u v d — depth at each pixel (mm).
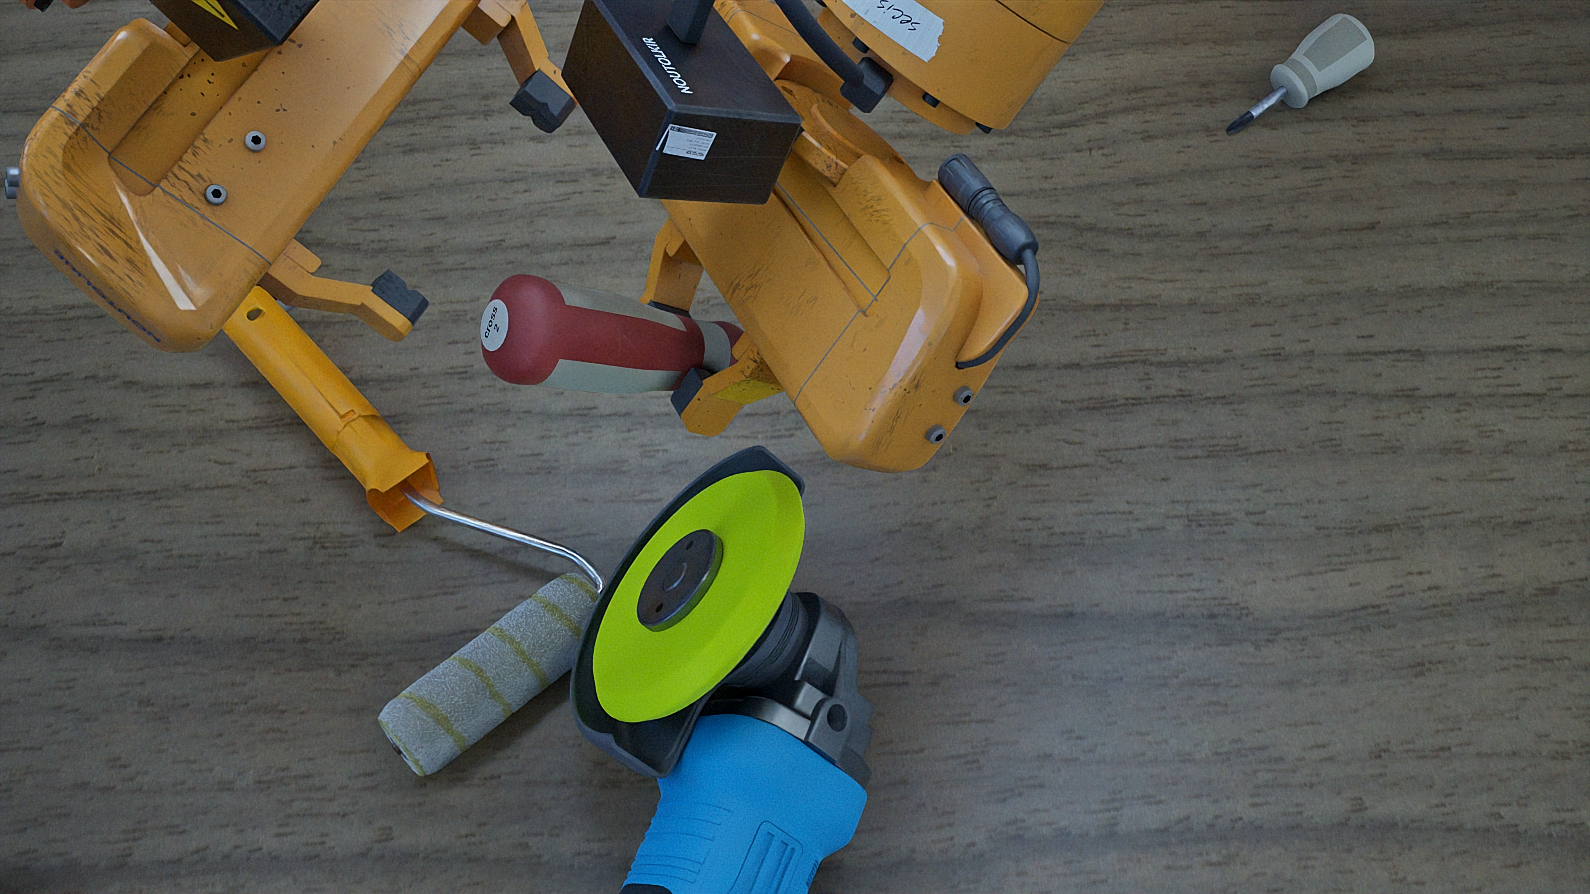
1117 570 730
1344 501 752
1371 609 721
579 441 766
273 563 727
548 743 681
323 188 483
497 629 673
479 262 826
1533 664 707
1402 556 736
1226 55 918
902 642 709
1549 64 917
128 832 657
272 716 686
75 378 783
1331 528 744
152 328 462
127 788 667
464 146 871
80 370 785
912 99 479
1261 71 911
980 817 665
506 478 754
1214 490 755
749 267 515
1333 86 884
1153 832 662
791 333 496
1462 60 918
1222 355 799
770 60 519
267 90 476
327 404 737
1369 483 758
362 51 491
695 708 617
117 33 448
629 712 596
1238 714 692
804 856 597
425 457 717
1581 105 899
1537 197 860
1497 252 838
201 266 463
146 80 457
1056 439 770
